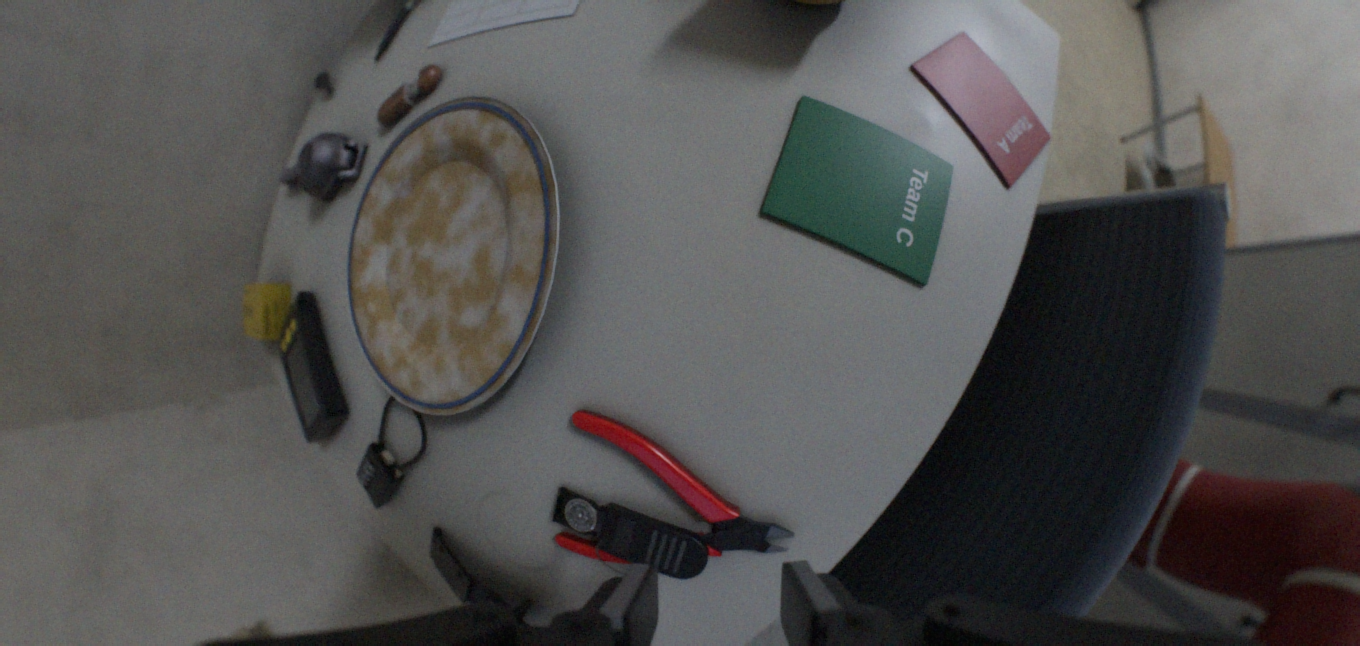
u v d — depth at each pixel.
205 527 0.108
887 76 0.145
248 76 0.136
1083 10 0.556
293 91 0.204
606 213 0.170
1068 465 0.089
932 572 0.130
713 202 0.162
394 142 0.174
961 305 0.144
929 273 0.144
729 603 0.166
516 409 0.181
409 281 0.186
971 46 0.131
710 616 0.168
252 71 0.138
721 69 0.159
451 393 0.169
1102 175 0.650
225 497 0.156
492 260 0.175
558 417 0.177
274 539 0.182
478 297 0.177
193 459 0.139
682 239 0.165
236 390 0.263
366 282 0.182
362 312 0.182
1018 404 0.136
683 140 0.163
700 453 0.166
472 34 0.183
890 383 0.152
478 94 0.182
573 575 0.180
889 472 0.152
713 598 0.167
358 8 0.212
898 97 0.145
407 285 0.187
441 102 0.187
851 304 0.154
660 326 0.167
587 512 0.169
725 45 0.158
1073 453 0.089
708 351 0.164
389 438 0.201
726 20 0.157
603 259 0.171
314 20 0.171
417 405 0.173
